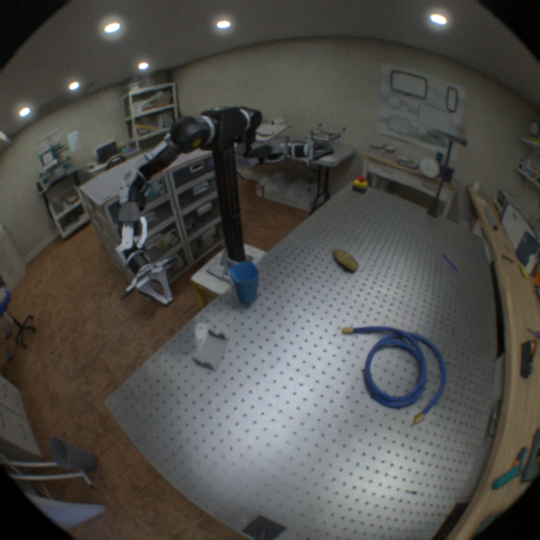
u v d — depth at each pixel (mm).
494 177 1268
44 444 503
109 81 1764
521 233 686
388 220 921
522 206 946
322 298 619
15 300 1453
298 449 346
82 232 2459
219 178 815
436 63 958
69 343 1230
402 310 575
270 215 2448
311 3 639
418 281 653
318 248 775
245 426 377
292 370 472
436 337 497
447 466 228
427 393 388
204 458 316
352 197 1072
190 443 338
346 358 486
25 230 1846
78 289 1666
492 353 414
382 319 559
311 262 725
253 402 417
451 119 1245
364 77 1530
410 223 915
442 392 380
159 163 567
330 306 607
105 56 845
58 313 1429
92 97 1896
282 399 422
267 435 363
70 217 2617
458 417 316
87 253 2083
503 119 827
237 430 369
